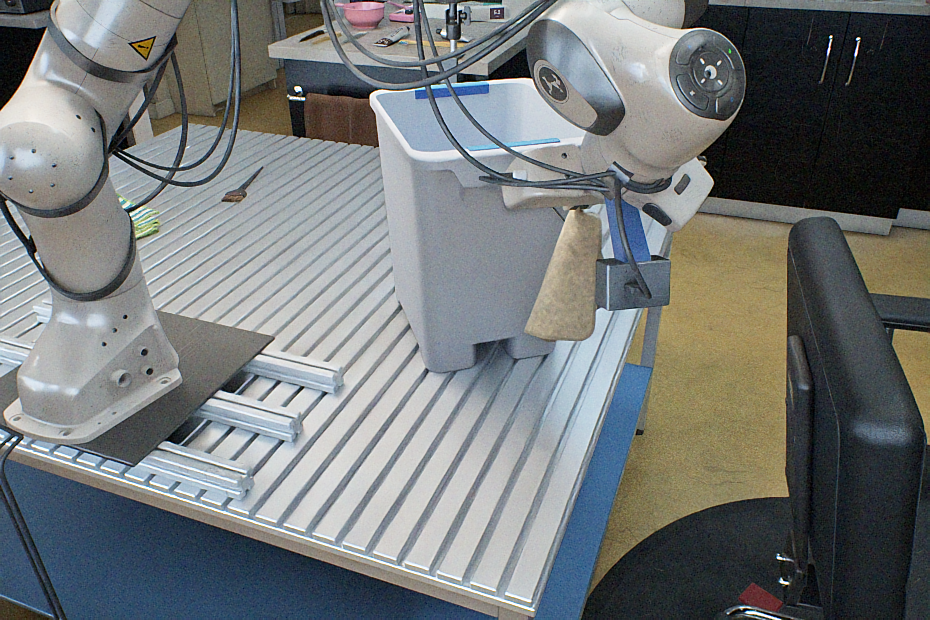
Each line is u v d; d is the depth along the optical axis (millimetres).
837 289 870
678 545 1704
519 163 764
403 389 1060
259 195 1673
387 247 1447
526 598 760
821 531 878
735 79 577
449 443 962
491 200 961
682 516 1795
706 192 726
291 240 1475
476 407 1025
